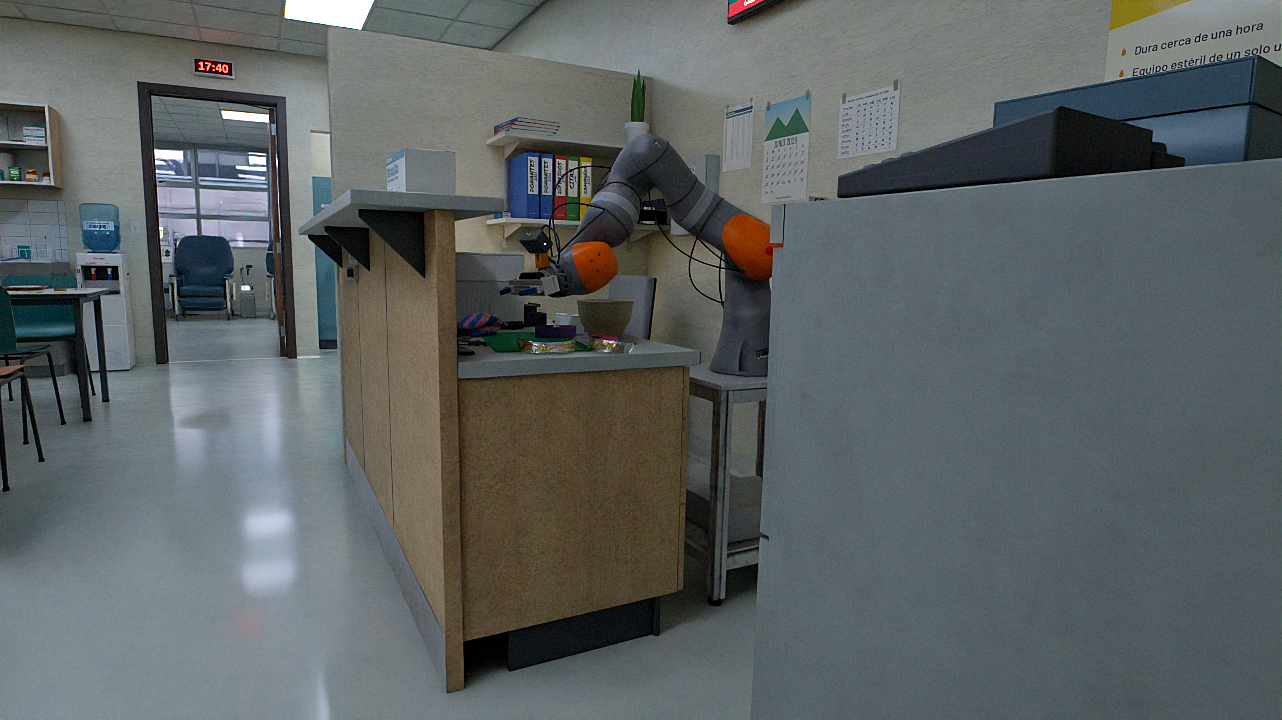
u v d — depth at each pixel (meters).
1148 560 0.416
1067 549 0.460
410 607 1.894
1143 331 0.413
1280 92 0.604
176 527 2.445
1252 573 0.370
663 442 1.736
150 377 5.478
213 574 2.090
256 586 2.022
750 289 2.099
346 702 1.499
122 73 5.764
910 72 2.280
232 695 1.509
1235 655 0.378
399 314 1.809
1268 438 0.361
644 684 1.595
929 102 2.222
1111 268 0.427
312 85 6.460
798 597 0.704
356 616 1.868
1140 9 1.667
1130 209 0.416
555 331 1.915
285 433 3.814
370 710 1.475
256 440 3.652
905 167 0.572
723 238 1.987
